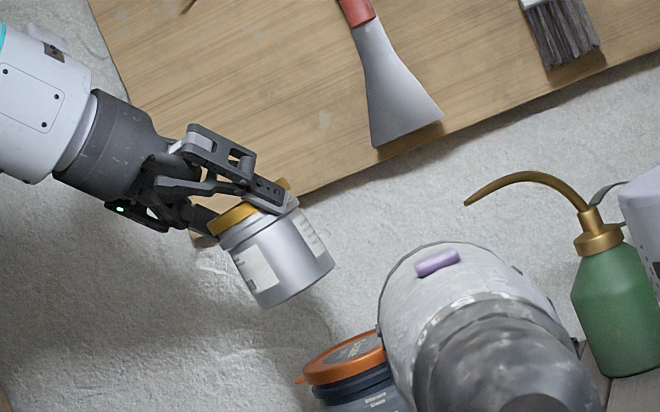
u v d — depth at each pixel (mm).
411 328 356
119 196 822
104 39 1123
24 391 1286
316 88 1062
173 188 835
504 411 271
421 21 1018
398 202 1097
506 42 998
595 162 1029
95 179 806
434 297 358
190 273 1185
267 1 1060
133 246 1200
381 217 1105
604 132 1021
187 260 1183
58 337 1255
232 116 1095
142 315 1214
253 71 1079
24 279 1254
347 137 1063
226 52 1084
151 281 1202
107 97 812
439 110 981
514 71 1001
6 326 1275
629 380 848
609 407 809
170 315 1203
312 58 1058
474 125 1058
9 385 1291
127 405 1244
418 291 372
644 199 419
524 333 295
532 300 349
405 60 1030
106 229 1207
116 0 1109
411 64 1029
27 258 1247
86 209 1210
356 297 1131
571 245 1052
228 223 868
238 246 876
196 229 909
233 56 1082
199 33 1089
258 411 1193
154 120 1123
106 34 1121
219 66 1089
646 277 844
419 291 371
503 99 1009
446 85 1023
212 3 1078
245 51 1077
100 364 1245
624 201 432
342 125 1062
